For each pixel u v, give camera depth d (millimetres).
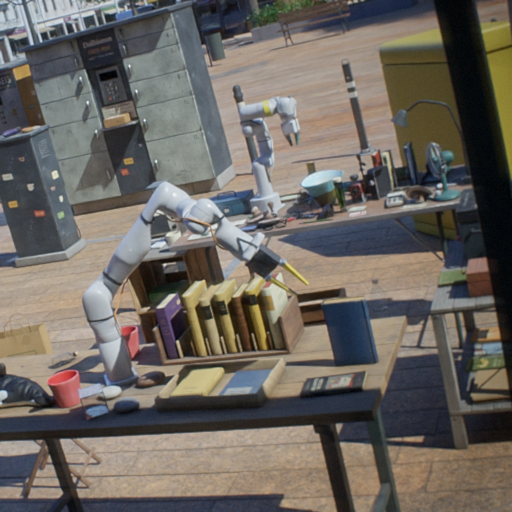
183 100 9273
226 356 3102
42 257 8476
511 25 4103
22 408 3184
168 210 2970
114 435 2846
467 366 3804
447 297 3492
